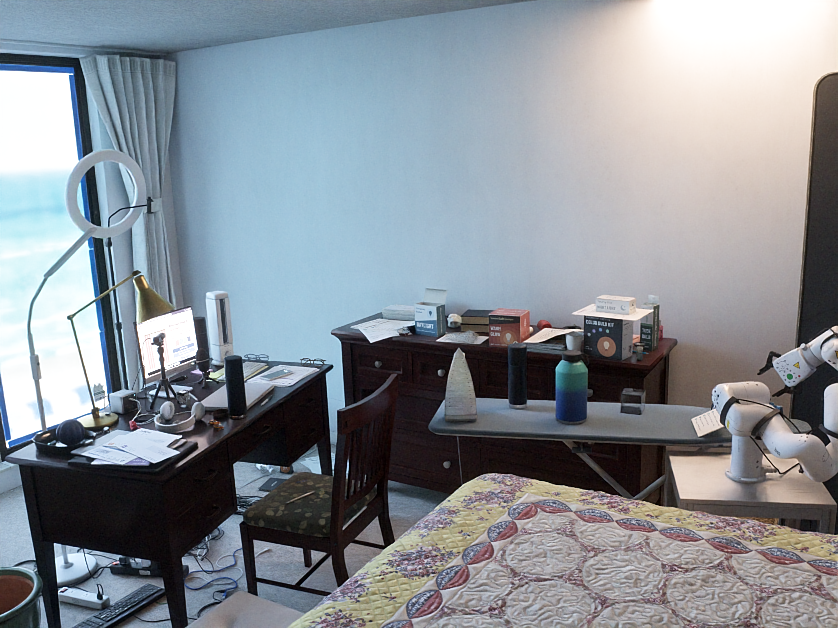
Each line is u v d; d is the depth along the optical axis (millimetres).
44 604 2875
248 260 4812
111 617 2957
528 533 1953
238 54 4520
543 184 3699
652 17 3281
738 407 2265
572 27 3470
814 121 2843
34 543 2817
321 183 4392
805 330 2896
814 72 3002
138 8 3308
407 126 4024
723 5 3124
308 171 4423
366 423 2727
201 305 5120
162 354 3152
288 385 3451
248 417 3060
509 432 2750
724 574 1724
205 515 2815
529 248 3805
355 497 2812
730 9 3114
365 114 4144
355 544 3521
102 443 2761
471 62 3763
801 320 2903
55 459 2688
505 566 1805
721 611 1587
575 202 3634
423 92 3934
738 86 3160
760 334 3316
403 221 4156
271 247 4689
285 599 3099
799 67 3026
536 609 1627
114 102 4414
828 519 2231
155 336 3118
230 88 4605
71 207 3640
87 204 4624
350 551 3461
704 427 2651
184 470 2685
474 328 3752
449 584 1742
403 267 4217
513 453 3550
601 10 3387
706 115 3250
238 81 4562
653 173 3417
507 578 1757
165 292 4925
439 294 3740
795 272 3192
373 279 4338
